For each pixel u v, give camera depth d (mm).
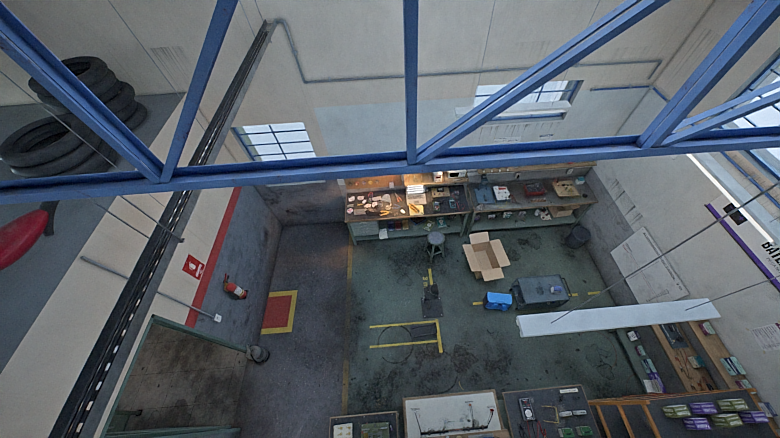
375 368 4120
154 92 3197
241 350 4001
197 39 2794
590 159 1008
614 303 4586
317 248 5311
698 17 2987
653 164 3708
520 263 5039
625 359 4108
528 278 4392
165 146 2863
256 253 4528
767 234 2049
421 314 4558
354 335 4393
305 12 2683
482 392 3245
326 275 4989
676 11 2923
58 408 1811
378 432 2914
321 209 5276
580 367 4064
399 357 4198
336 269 5052
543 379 3989
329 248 5305
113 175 988
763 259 2629
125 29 2670
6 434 1560
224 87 3219
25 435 1639
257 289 4471
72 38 2690
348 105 3539
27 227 1957
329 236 5459
